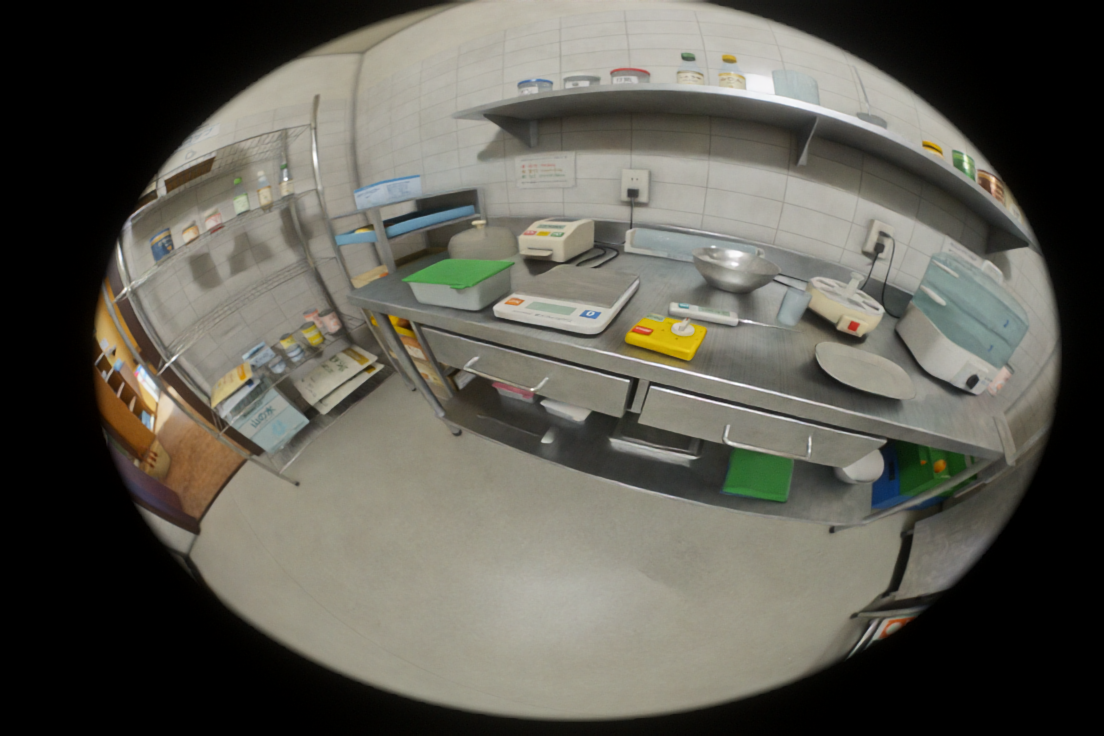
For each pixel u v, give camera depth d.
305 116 0.389
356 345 1.431
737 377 0.338
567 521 0.859
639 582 0.632
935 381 0.297
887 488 0.650
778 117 0.289
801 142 0.344
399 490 0.919
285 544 0.533
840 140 0.281
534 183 0.768
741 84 0.230
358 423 1.192
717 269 0.490
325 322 0.961
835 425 0.311
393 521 0.793
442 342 0.536
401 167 0.851
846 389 0.308
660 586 0.609
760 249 0.633
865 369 0.329
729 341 0.402
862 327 0.382
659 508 0.891
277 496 0.739
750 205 0.587
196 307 0.510
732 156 0.495
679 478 0.816
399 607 0.451
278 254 0.823
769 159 0.455
